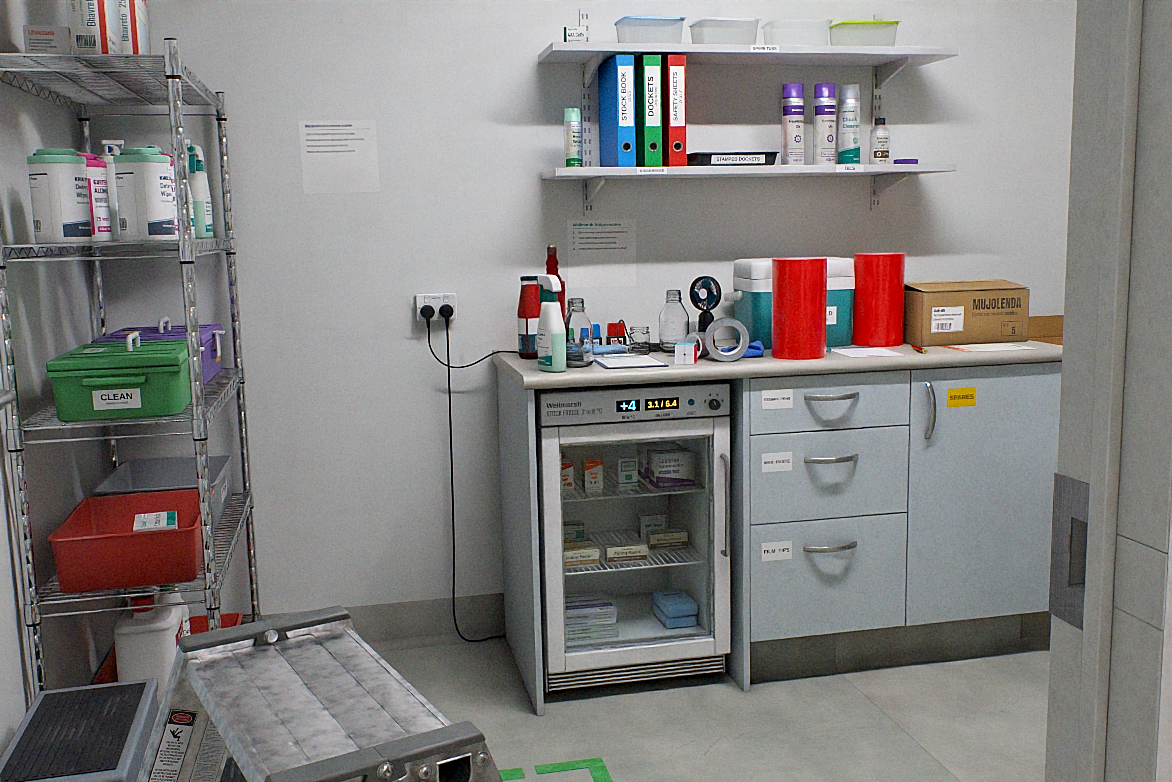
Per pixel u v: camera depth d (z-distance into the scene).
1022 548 3.043
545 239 3.220
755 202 3.343
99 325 2.934
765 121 3.315
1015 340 3.131
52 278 2.592
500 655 3.205
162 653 2.409
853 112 3.200
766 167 3.083
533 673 2.823
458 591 3.311
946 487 2.966
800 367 2.804
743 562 2.867
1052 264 3.592
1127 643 0.753
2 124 2.273
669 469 2.956
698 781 2.458
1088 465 0.784
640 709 2.828
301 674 1.226
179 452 3.080
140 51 2.516
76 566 2.241
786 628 2.920
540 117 3.168
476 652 3.231
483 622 3.338
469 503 3.281
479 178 3.154
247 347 3.081
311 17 2.997
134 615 2.406
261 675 1.226
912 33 3.377
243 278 3.053
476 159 3.145
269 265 3.063
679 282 3.326
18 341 2.302
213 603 2.262
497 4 3.098
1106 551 0.757
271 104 3.006
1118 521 0.756
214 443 3.098
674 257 3.312
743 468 2.830
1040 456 3.015
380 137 3.080
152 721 2.105
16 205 2.339
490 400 3.251
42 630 2.362
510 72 3.132
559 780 2.476
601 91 3.136
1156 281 0.708
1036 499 3.031
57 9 2.774
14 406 2.133
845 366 2.830
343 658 1.269
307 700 1.158
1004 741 2.613
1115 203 0.726
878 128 3.229
